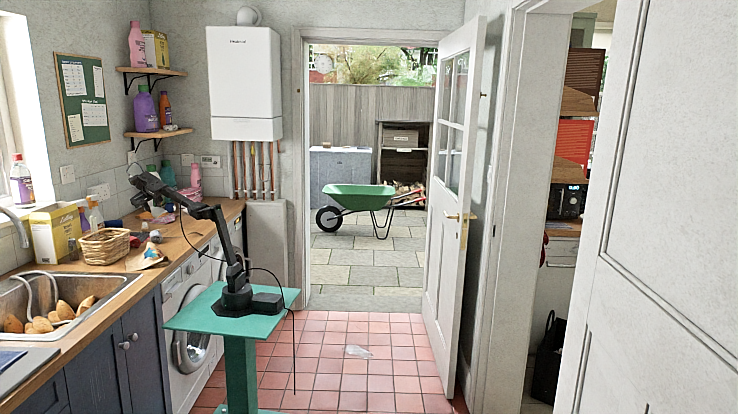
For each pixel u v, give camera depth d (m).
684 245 0.682
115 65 2.488
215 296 1.918
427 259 3.145
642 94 0.830
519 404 2.277
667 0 0.763
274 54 2.724
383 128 6.641
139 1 2.720
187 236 2.290
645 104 0.817
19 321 1.587
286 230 3.198
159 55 2.705
